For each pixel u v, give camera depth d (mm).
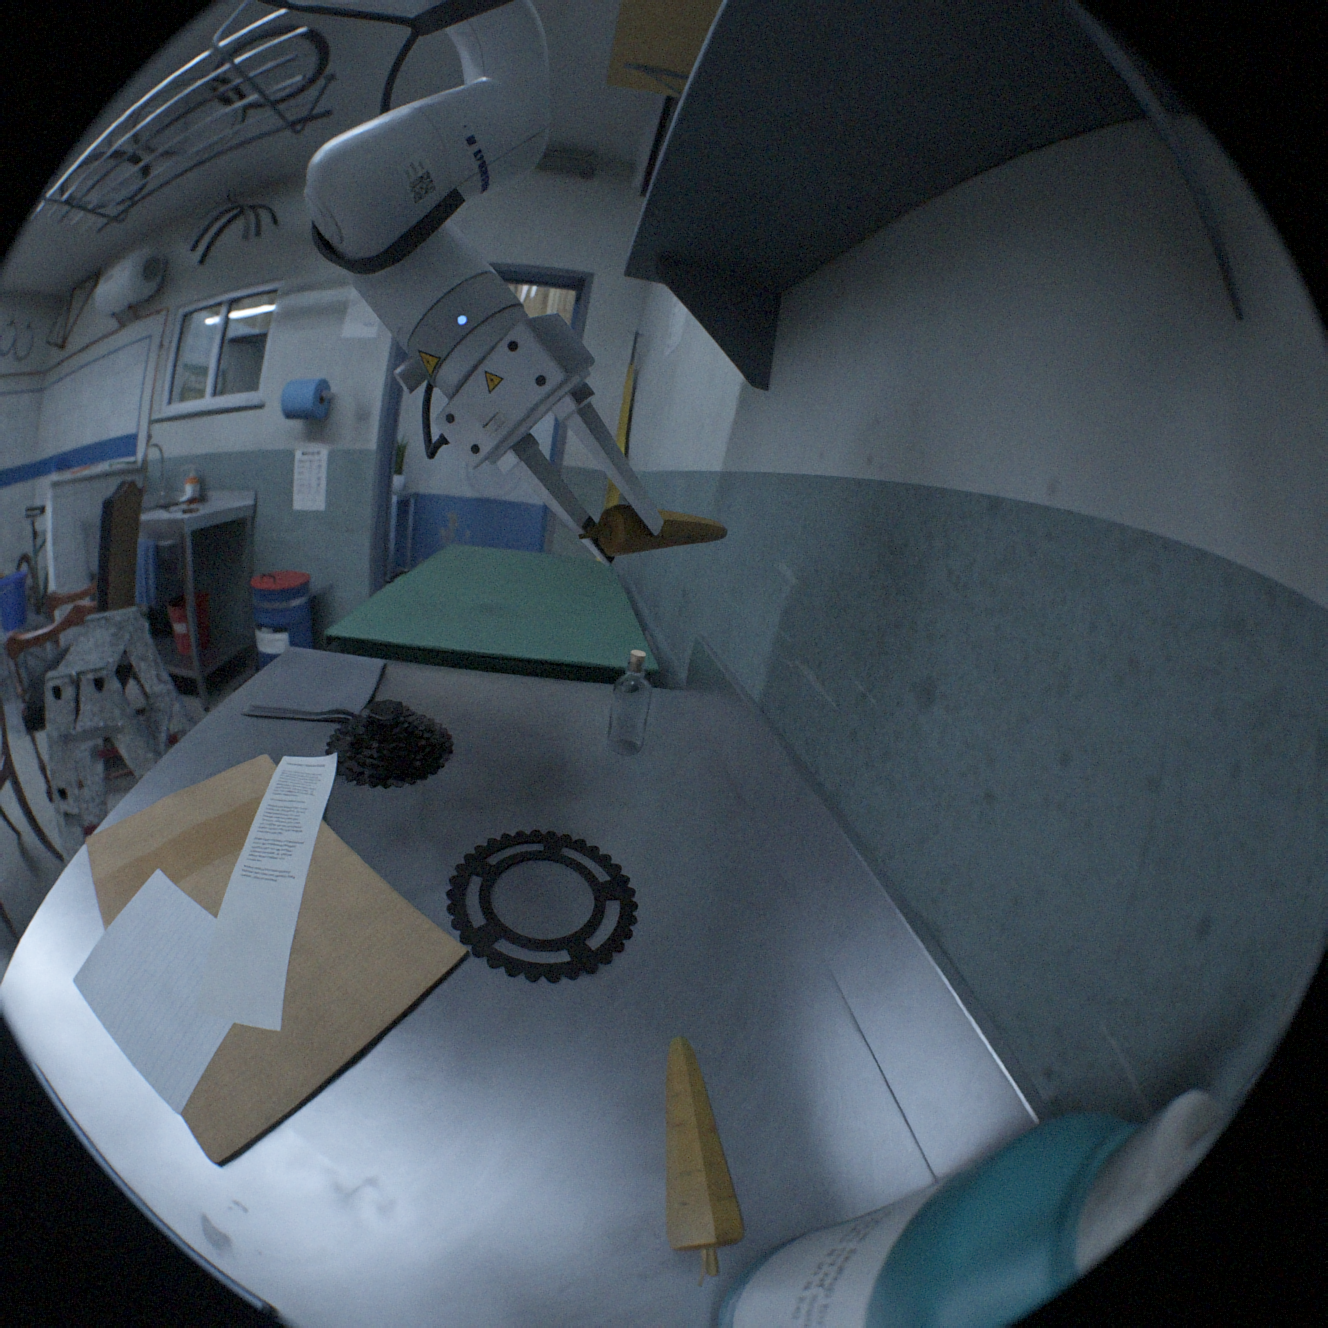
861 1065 179
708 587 637
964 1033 133
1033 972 120
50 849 384
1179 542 85
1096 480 124
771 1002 226
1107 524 120
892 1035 177
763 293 433
